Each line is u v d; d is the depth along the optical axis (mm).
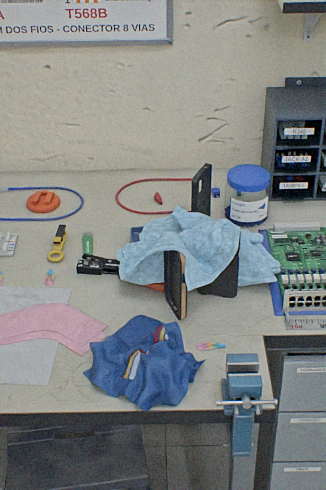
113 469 1683
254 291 1485
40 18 1624
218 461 2248
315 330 1396
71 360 1344
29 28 1636
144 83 1725
